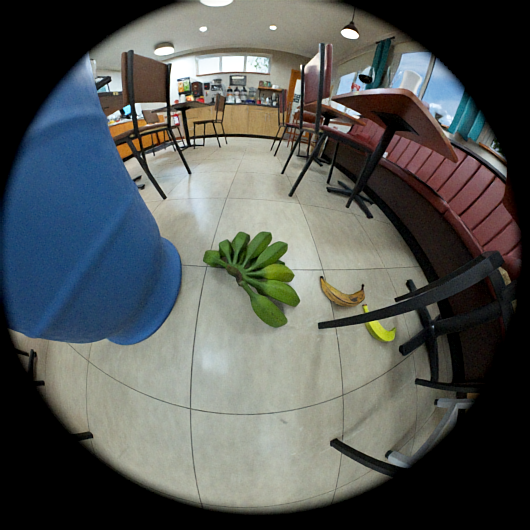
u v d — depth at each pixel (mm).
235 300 363
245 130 2437
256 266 305
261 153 1429
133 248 176
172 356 241
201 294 361
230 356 269
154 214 559
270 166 1089
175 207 601
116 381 139
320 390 216
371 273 464
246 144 1845
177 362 234
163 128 481
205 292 366
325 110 839
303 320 342
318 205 731
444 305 302
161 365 218
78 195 61
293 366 262
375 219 770
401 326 312
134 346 225
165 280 311
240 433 138
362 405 164
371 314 192
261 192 742
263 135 2602
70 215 56
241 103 1841
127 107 1149
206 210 597
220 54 934
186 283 374
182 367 229
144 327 238
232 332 308
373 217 783
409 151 589
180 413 148
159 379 192
